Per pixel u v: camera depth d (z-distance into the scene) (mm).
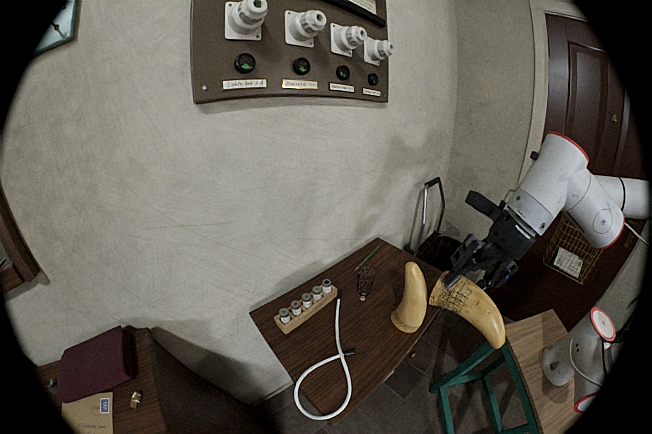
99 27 85
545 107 521
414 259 604
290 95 344
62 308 144
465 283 283
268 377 676
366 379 297
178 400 218
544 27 301
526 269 846
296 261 523
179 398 227
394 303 461
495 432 336
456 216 1205
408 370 863
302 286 529
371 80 416
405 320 372
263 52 257
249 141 331
